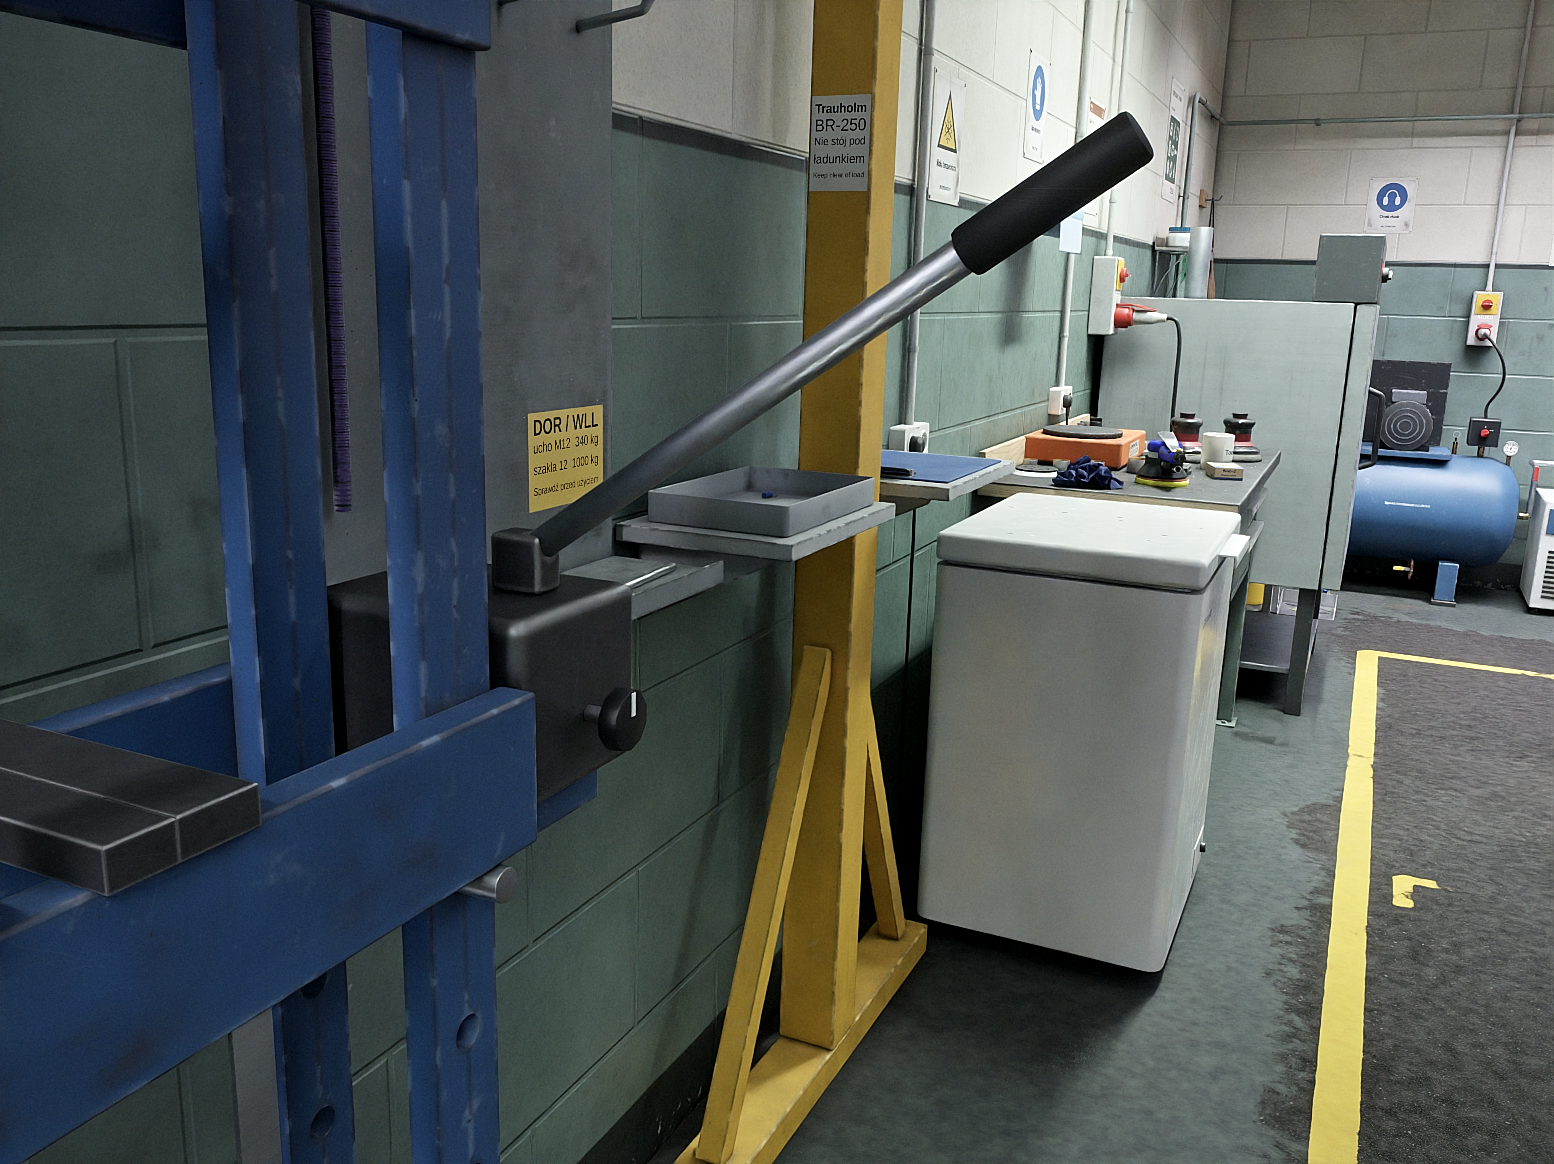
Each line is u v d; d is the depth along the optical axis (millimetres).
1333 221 6061
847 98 1806
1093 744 2405
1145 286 4891
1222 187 6239
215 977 585
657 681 1780
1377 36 5840
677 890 1915
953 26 2555
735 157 1798
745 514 1576
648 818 1805
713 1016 2090
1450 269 5895
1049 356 3628
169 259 990
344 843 652
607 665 894
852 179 1826
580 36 1405
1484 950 2653
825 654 1968
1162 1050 2267
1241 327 3957
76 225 917
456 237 715
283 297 775
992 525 2537
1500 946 2672
